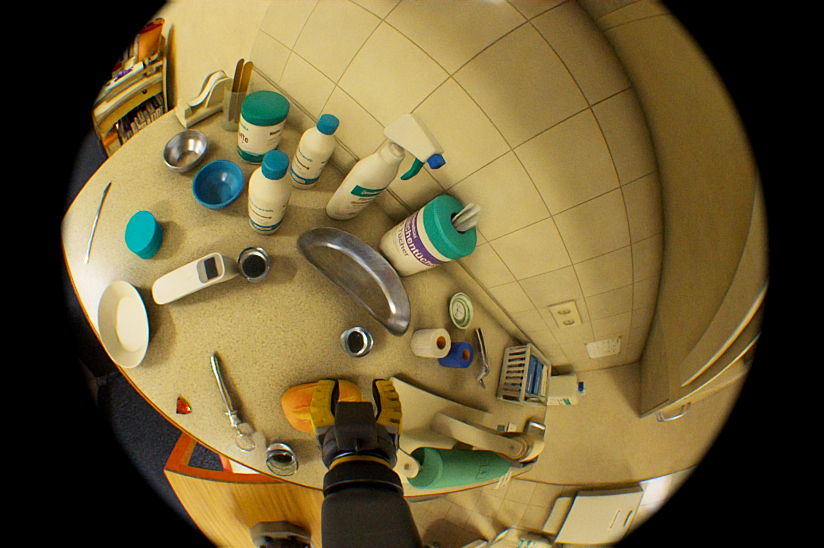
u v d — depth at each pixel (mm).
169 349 127
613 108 157
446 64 219
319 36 208
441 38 188
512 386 516
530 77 190
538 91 200
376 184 301
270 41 210
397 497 51
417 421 326
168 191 167
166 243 160
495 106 244
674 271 193
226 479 120
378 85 272
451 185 375
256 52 229
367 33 200
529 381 526
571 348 646
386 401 151
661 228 219
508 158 296
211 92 185
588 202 282
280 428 196
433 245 324
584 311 474
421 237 335
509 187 333
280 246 298
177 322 150
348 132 358
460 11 146
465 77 226
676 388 124
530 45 154
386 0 148
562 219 329
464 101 255
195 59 209
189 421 102
